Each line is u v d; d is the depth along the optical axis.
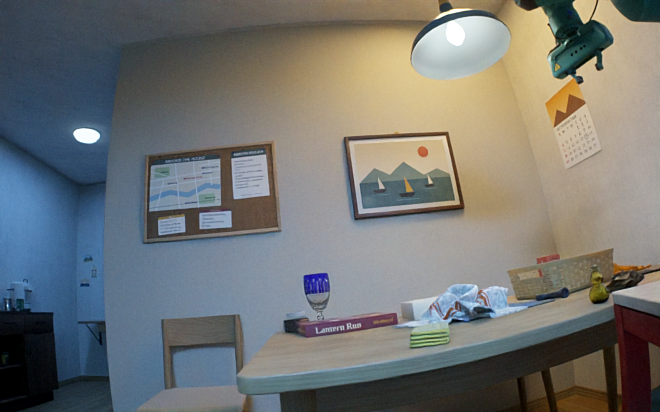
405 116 2.072
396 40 2.220
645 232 1.262
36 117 2.633
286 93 2.063
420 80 2.148
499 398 1.685
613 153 1.422
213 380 1.638
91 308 3.891
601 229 1.546
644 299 0.287
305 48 2.157
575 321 0.499
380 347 0.598
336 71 2.124
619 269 1.009
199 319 1.671
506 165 2.037
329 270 1.818
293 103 2.048
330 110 2.051
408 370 0.470
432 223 1.914
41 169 3.432
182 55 2.099
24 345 2.370
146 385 1.602
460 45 1.212
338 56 2.155
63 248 3.763
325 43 2.176
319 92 2.078
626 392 0.350
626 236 1.379
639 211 1.292
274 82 2.079
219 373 1.649
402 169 1.963
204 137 1.962
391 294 1.804
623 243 1.399
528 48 1.947
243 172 1.911
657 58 1.071
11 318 2.268
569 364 1.746
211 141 1.958
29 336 2.451
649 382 0.332
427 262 1.857
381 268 1.836
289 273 1.801
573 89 1.630
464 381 0.534
